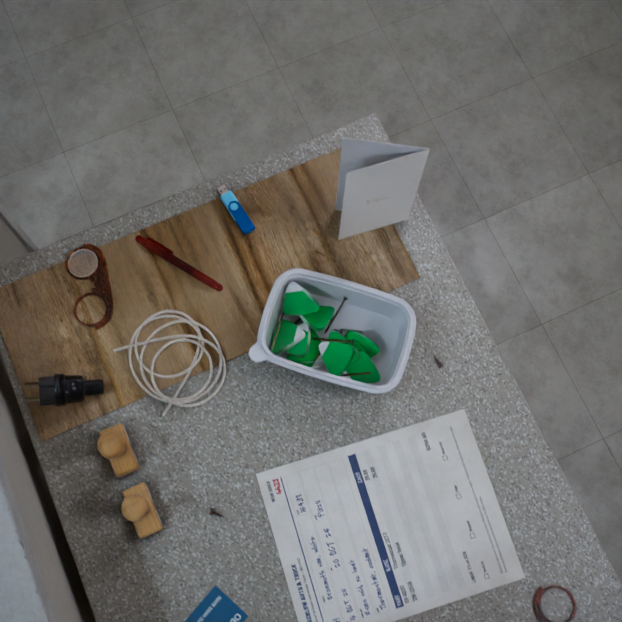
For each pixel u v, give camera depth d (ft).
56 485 3.574
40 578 3.123
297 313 3.685
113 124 7.498
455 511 3.549
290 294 3.638
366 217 3.717
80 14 7.807
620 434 6.765
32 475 3.691
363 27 7.784
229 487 3.576
